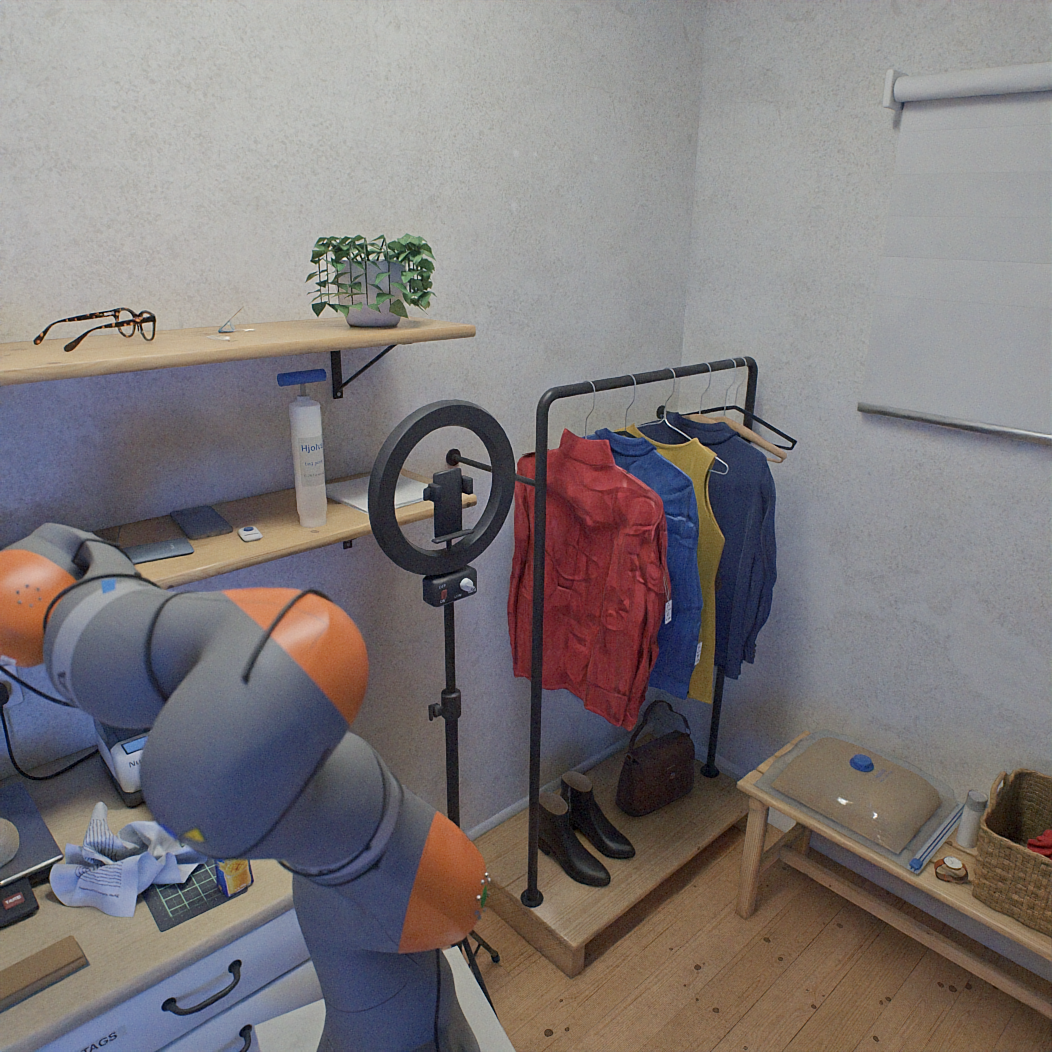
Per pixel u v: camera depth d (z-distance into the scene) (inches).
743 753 106.33
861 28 75.83
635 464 76.20
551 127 76.59
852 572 89.30
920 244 75.56
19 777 57.61
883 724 90.51
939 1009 78.96
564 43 75.03
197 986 45.62
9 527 53.82
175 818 23.94
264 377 63.56
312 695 25.50
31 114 48.65
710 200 91.92
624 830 96.05
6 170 48.54
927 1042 75.60
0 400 51.56
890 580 86.24
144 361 45.91
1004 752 81.15
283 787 25.08
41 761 59.18
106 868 46.25
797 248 85.63
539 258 79.83
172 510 61.25
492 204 74.25
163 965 43.19
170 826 24.26
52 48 48.46
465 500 65.48
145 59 52.08
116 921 45.72
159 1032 44.61
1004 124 68.41
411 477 70.76
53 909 46.38
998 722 80.97
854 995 80.58
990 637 79.78
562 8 73.82
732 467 81.90
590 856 89.65
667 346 97.20
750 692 103.31
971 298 73.32
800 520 92.65
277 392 64.64
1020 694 78.79
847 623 91.11
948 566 81.35
